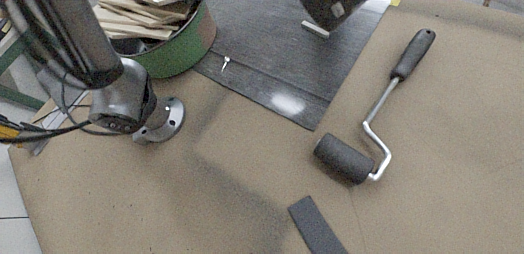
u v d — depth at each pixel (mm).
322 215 248
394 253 215
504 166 221
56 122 452
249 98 344
